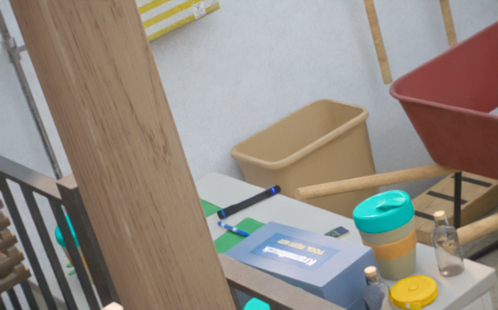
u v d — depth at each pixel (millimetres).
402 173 3194
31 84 2959
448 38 3711
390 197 1749
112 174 1098
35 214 1773
